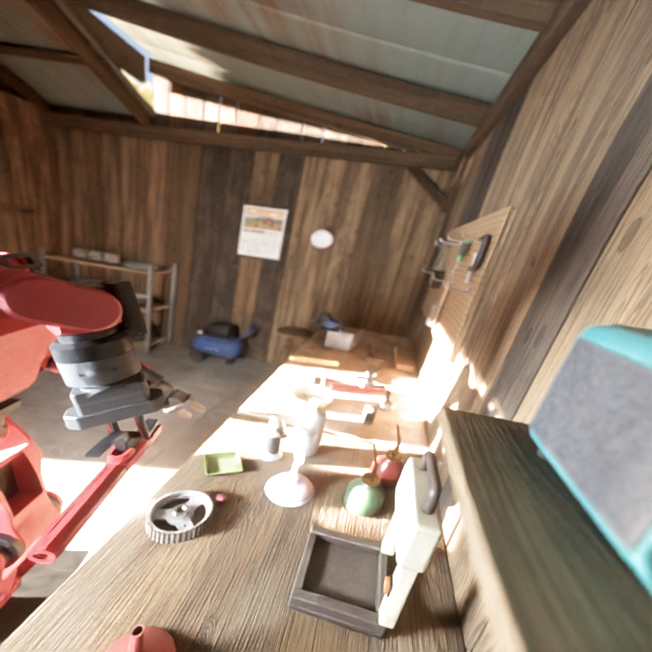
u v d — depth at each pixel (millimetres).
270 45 1977
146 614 541
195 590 581
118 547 635
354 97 2384
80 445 1955
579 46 910
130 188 3271
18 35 2540
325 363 1705
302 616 565
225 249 3290
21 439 861
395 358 1948
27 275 357
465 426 335
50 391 2473
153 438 551
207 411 2497
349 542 675
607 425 212
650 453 180
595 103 697
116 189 3302
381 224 2944
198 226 3265
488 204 1334
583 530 222
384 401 1375
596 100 697
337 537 680
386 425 1202
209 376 3085
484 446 303
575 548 207
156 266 3331
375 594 603
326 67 1957
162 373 3010
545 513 231
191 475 832
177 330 3698
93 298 397
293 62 1980
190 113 2997
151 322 3640
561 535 215
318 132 2848
